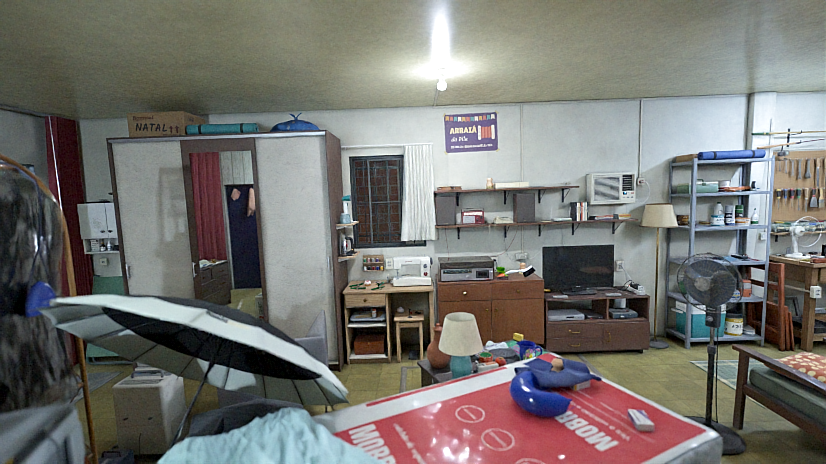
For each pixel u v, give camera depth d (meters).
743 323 4.152
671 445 1.395
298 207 3.533
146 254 3.585
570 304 4.216
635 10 2.004
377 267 4.132
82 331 1.699
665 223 3.753
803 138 4.021
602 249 3.860
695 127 4.014
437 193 4.098
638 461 1.325
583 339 3.768
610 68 2.963
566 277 3.898
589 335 3.764
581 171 4.067
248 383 2.185
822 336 3.726
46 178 3.895
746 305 4.113
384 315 3.891
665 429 1.508
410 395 1.804
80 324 1.659
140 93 3.175
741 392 2.552
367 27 2.091
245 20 1.959
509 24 2.118
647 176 4.069
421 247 4.159
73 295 1.960
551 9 1.959
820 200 4.018
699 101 3.987
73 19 1.883
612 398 1.744
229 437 1.301
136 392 2.432
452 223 3.918
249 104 3.668
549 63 2.794
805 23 2.248
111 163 3.472
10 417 1.057
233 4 1.795
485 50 2.493
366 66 2.716
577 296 3.799
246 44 2.259
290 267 3.591
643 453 1.366
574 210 3.970
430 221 4.109
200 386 1.642
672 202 4.096
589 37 2.340
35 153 3.792
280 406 2.173
